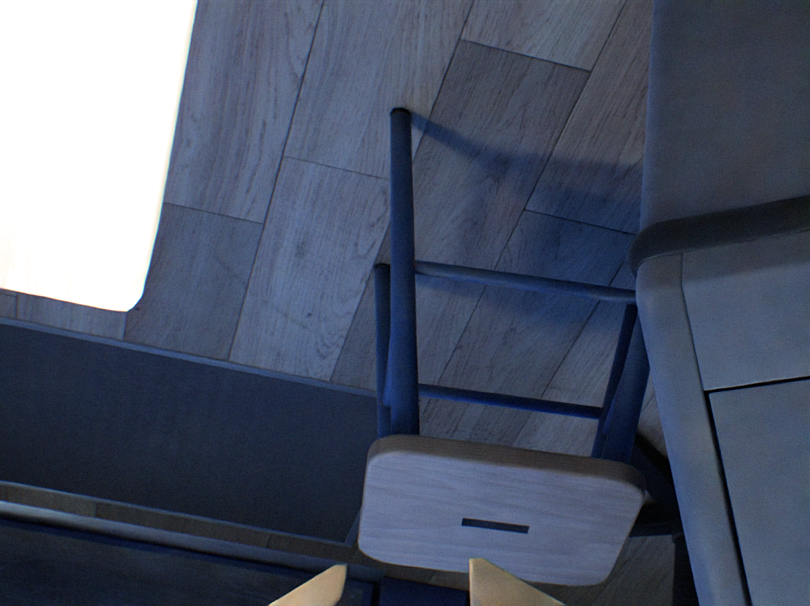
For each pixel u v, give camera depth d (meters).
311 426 2.882
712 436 1.240
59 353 2.731
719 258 1.226
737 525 1.244
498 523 2.079
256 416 2.865
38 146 0.457
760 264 1.209
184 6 0.411
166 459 3.026
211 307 2.586
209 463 3.027
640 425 2.806
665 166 1.290
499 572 0.189
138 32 0.415
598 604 3.456
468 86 2.103
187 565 3.325
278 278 2.504
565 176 2.246
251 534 3.282
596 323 2.548
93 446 3.003
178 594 3.292
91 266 0.506
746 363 1.221
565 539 2.106
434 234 2.380
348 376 2.736
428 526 2.102
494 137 2.185
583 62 2.051
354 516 3.172
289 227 2.390
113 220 0.484
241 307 2.581
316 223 2.377
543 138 2.180
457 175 2.260
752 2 1.341
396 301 2.045
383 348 2.355
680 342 1.235
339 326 2.607
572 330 2.570
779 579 1.240
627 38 2.009
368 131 2.193
